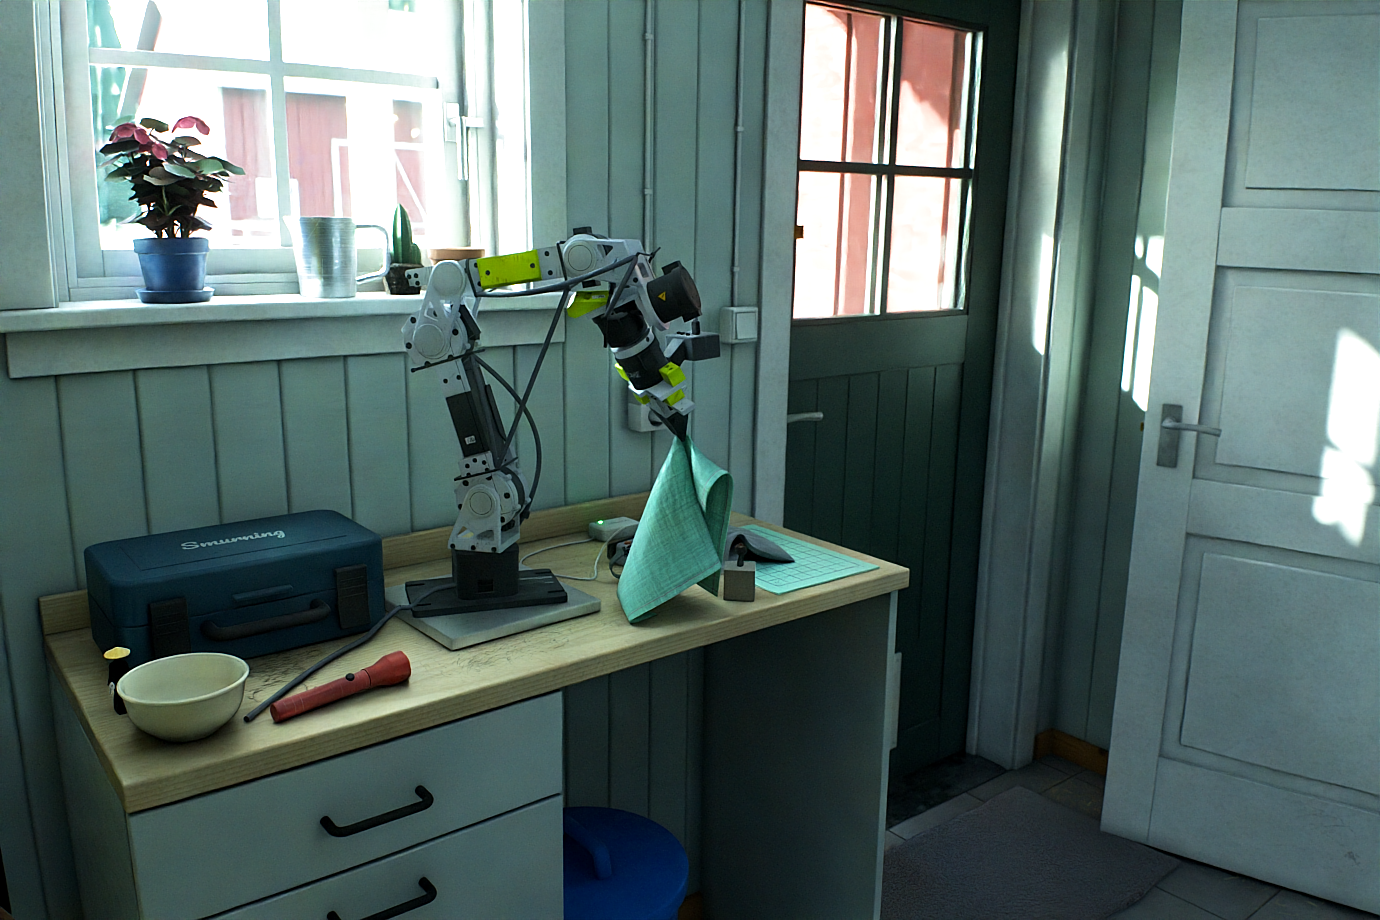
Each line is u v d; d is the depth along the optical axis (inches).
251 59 61.93
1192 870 97.09
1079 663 115.48
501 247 71.36
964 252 104.97
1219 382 90.93
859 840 73.57
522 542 72.03
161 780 41.69
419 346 56.19
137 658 49.50
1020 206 105.88
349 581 54.54
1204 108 87.76
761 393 83.22
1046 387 106.71
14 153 50.79
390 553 66.32
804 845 78.14
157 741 44.42
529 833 53.20
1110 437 109.50
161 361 56.63
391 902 49.07
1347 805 89.56
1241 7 85.10
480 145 70.17
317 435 62.89
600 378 74.30
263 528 57.35
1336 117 82.18
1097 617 113.31
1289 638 90.47
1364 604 86.51
